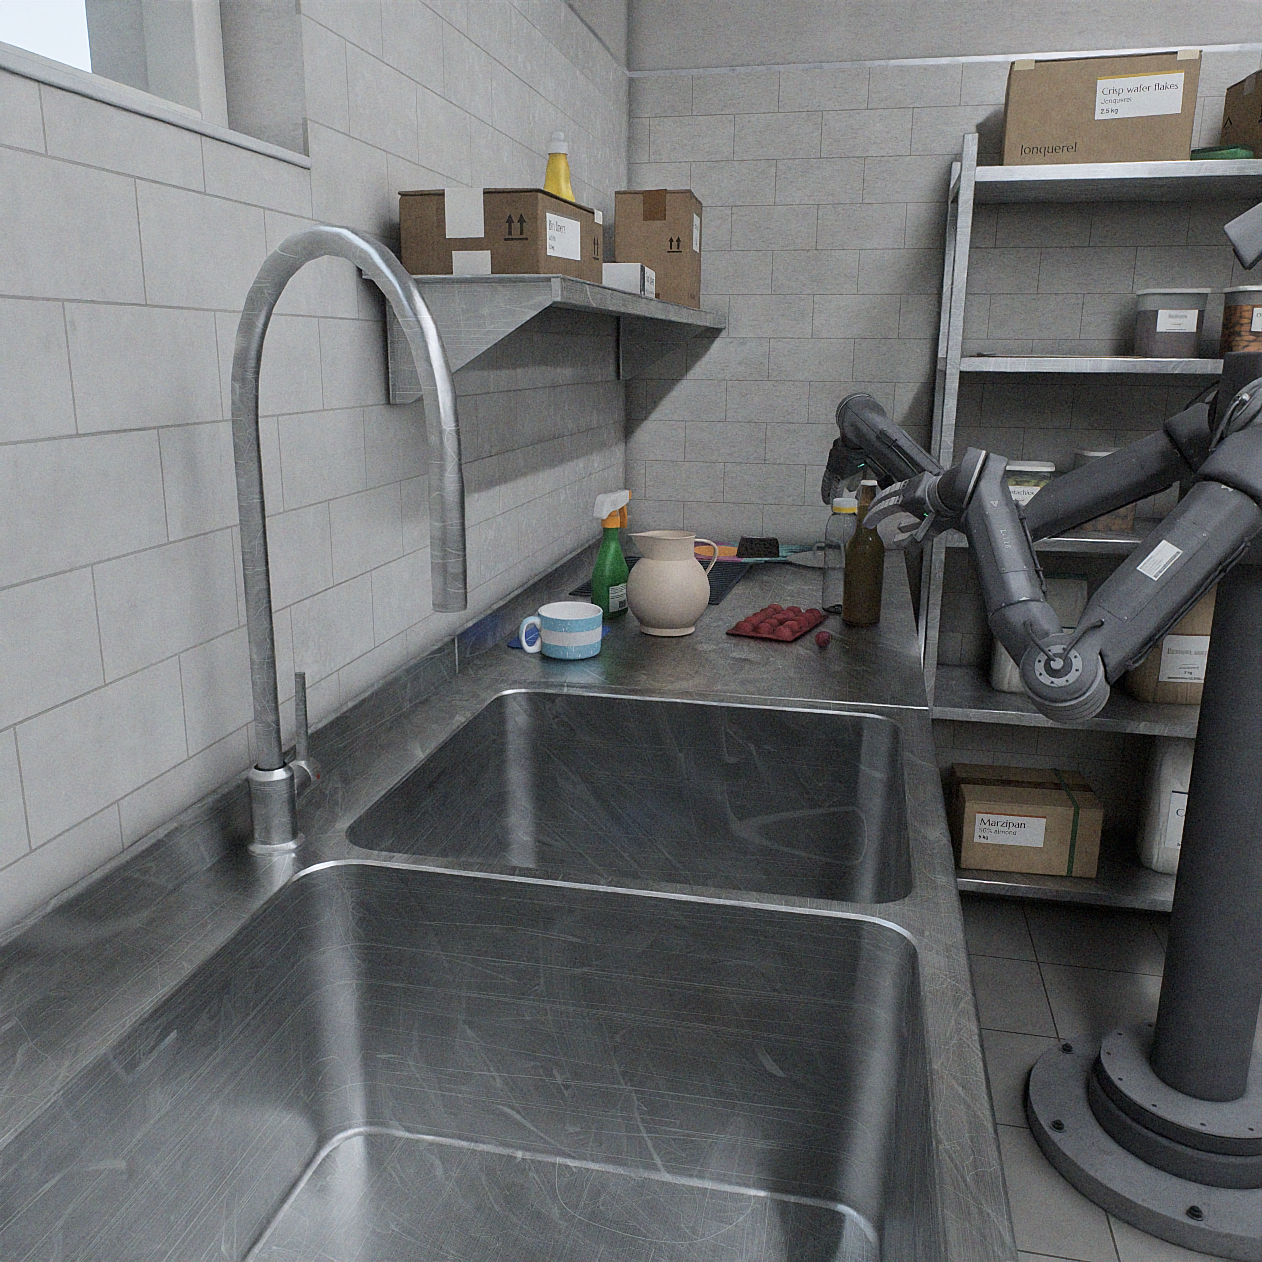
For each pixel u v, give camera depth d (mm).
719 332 2668
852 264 2568
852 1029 963
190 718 1012
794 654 1755
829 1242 957
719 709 1512
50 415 816
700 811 1547
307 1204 995
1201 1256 1723
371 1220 977
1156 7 2327
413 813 1266
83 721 871
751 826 1535
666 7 2530
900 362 2596
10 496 782
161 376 941
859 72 2471
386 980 1057
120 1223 774
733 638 1850
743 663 1702
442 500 771
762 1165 1008
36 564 811
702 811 1546
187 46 1111
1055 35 2378
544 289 1318
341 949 1051
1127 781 2710
